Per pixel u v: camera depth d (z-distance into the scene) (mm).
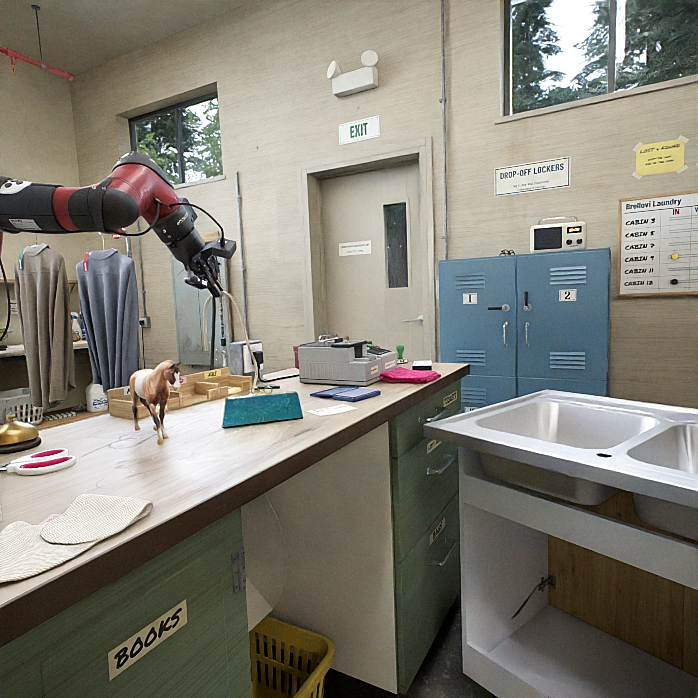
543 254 2346
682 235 2416
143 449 865
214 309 3252
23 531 533
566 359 2326
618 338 2609
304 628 1460
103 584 507
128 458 818
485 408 1378
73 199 867
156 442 906
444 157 2928
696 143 2364
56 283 2199
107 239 4549
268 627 1429
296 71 3384
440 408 1496
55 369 2233
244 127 3651
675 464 1170
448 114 2914
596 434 1372
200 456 812
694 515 899
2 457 854
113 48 4076
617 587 1477
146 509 597
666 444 1148
